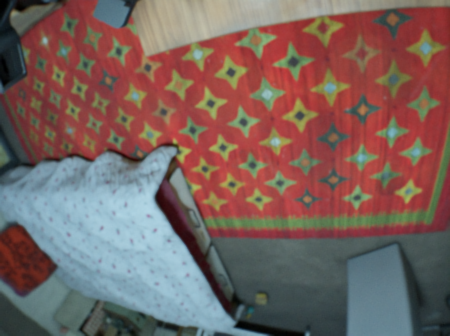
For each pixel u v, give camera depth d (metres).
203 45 1.052
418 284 1.476
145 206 1.110
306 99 1.055
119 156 1.484
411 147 1.014
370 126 1.029
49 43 1.251
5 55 0.137
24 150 1.918
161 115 1.308
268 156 1.259
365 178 1.169
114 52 1.180
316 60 0.957
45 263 1.912
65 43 1.224
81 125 1.523
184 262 1.309
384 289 1.151
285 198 1.372
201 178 1.464
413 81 0.871
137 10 0.312
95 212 1.270
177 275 1.352
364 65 0.907
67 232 1.485
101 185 1.255
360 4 0.239
